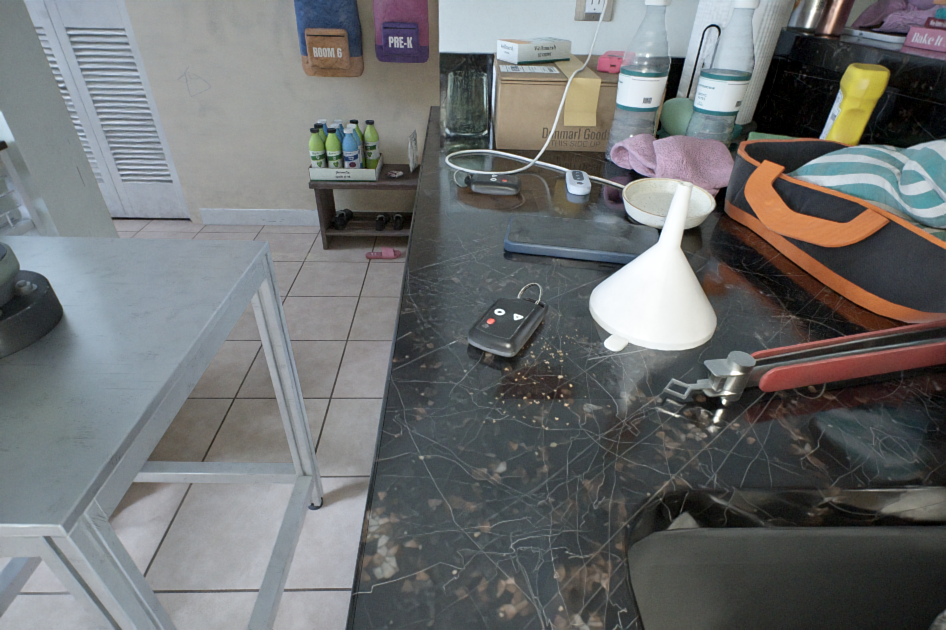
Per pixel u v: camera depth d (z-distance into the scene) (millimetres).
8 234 1047
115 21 2179
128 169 2556
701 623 350
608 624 218
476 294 436
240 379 1686
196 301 734
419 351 369
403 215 2610
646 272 382
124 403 562
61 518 445
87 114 2392
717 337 392
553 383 344
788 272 482
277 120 2396
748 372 320
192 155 2479
